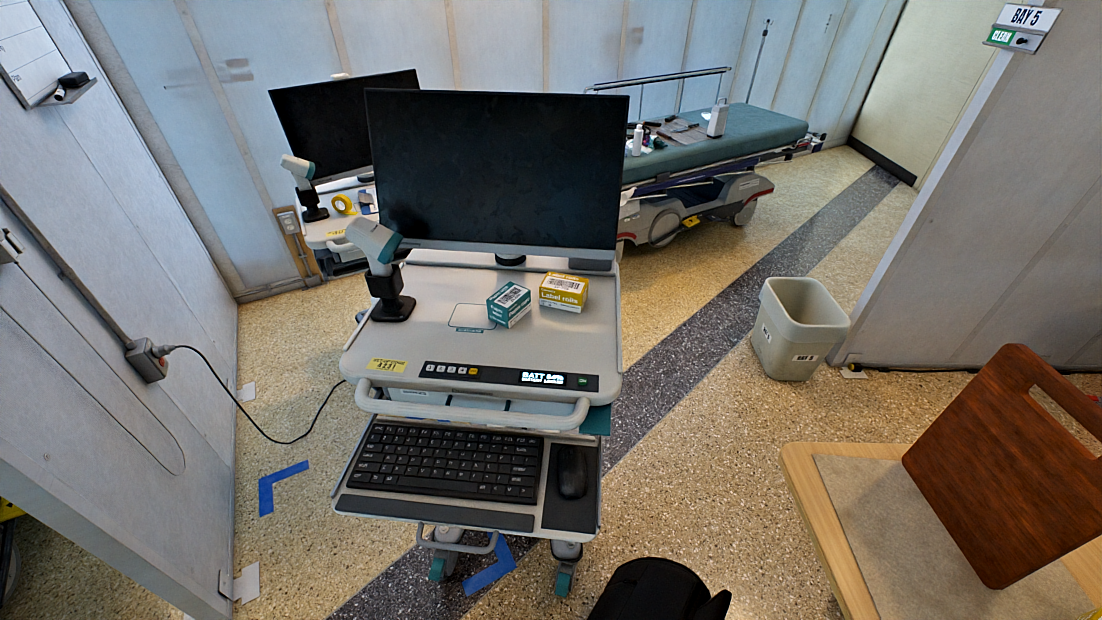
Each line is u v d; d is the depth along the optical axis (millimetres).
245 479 1750
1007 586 664
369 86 1550
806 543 1559
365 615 1390
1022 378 634
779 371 2111
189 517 1346
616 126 815
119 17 1774
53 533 1587
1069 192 1625
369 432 915
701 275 2860
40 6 1502
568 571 1368
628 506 1664
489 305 920
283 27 2034
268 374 2188
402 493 829
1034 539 616
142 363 1322
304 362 2252
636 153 2499
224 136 2151
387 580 1468
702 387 2121
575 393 792
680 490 1713
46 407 943
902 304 1972
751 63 3541
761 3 3263
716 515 1637
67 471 940
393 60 2321
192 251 2168
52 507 895
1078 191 1622
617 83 2910
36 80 1303
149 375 1351
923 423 1958
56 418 960
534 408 878
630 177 2487
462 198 899
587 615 1390
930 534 748
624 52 2942
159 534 1174
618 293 1012
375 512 792
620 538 1573
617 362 845
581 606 1409
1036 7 1281
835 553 728
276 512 1647
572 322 942
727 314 2551
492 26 2462
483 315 960
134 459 1178
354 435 1910
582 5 2638
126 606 1409
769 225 3387
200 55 1948
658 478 1753
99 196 1461
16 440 844
